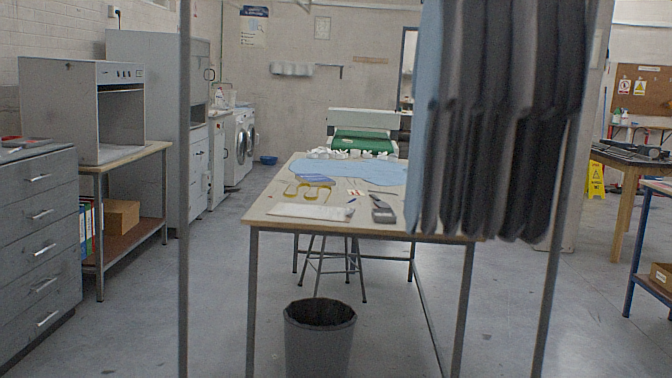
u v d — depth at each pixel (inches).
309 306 102.21
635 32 313.27
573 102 54.91
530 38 54.38
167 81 166.74
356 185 110.51
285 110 328.76
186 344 72.85
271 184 106.03
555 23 54.86
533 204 65.06
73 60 116.92
